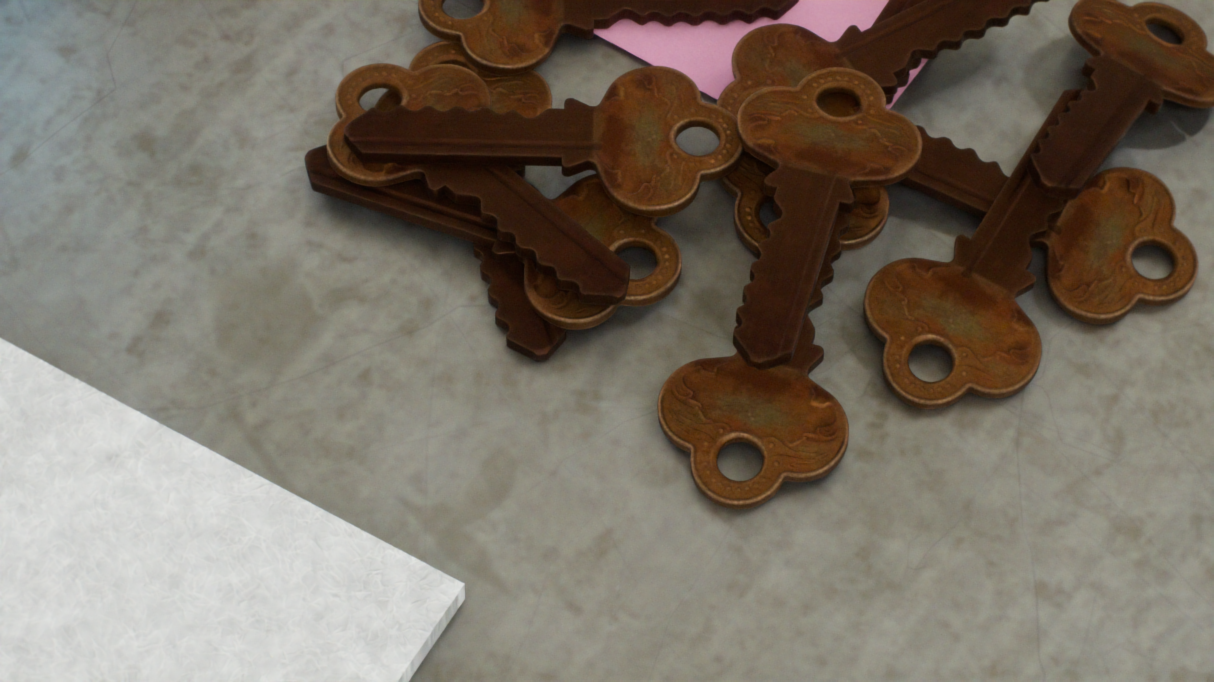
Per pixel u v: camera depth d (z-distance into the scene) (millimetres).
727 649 403
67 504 408
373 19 458
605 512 414
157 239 436
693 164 433
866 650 403
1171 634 405
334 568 403
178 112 448
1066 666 402
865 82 439
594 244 427
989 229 432
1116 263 433
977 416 422
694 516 414
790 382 419
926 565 410
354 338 428
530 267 429
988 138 447
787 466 414
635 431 420
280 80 451
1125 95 438
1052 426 422
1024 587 408
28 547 404
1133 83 440
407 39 456
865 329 430
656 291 427
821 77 440
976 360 423
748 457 418
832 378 425
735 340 409
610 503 414
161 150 445
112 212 439
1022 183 435
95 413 416
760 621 405
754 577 409
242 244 436
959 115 449
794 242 419
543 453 418
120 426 414
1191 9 461
